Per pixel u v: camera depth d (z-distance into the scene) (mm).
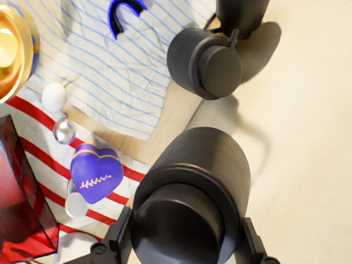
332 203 199
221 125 402
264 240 249
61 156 418
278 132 296
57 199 446
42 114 379
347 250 167
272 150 293
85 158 380
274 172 277
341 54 248
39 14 320
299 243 213
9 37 291
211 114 438
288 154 270
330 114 238
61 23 338
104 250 123
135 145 463
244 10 333
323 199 210
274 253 232
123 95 418
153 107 445
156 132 468
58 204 451
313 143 246
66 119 373
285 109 300
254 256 126
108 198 484
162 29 398
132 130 448
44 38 337
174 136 484
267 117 322
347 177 196
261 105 341
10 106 353
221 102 427
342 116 224
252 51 408
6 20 275
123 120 435
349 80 228
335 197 199
